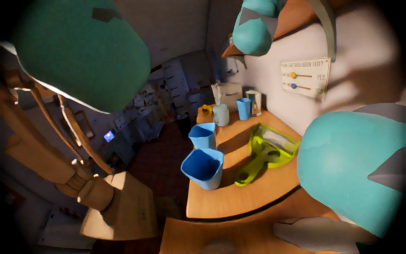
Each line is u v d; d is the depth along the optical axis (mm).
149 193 339
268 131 247
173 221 124
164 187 887
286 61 122
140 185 316
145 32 441
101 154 658
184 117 1779
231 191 132
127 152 1399
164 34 665
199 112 628
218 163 152
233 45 259
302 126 137
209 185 112
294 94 154
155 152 1706
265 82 333
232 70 747
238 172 157
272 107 339
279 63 161
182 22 503
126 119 1919
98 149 750
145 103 2960
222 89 431
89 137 574
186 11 313
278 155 146
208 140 190
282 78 184
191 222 123
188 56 1942
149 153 1705
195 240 63
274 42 122
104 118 1058
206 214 94
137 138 2186
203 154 163
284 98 222
